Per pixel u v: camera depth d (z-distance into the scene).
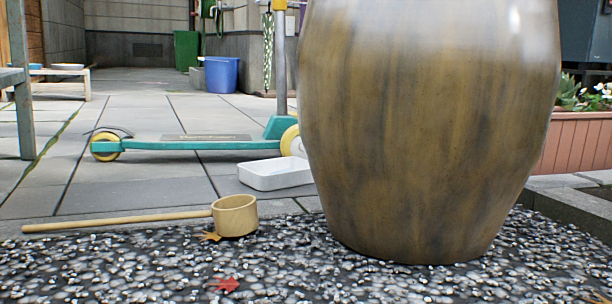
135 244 0.737
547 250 0.780
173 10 5.329
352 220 0.706
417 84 0.579
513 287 0.650
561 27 3.558
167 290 0.608
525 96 0.605
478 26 0.572
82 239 0.750
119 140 1.197
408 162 0.612
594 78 3.934
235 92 3.037
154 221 0.769
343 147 0.648
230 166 1.210
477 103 0.586
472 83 0.577
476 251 0.719
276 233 0.806
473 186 0.629
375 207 0.669
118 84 3.254
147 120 1.851
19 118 1.162
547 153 1.230
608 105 1.458
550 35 0.624
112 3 5.099
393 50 0.585
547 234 0.842
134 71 4.625
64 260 0.677
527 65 0.593
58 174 1.081
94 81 3.406
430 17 0.570
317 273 0.672
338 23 0.630
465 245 0.689
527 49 0.592
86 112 1.989
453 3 0.569
